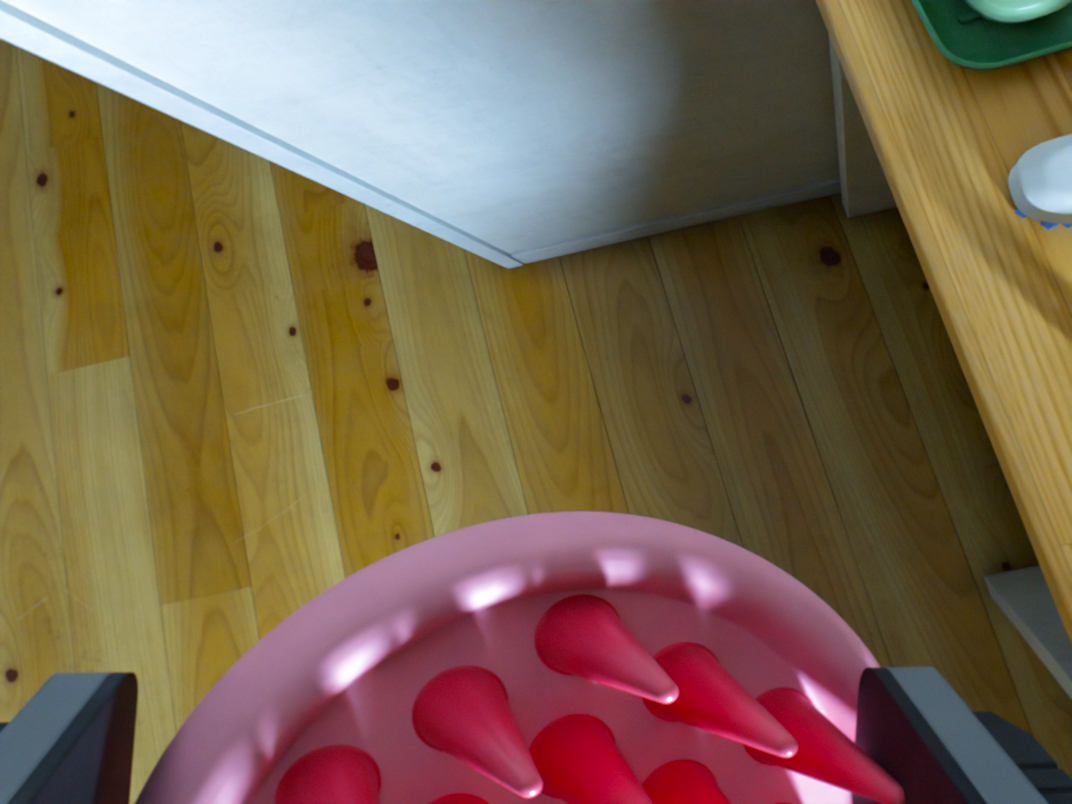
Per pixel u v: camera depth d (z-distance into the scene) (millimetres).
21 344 1449
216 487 1348
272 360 1390
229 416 1375
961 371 1262
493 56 736
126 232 1479
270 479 1341
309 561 1303
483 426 1324
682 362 1313
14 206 1517
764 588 125
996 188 477
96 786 103
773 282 1327
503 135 899
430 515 1300
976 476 1224
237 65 670
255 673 107
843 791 129
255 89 710
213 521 1336
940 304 475
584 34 731
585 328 1343
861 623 1194
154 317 1433
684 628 126
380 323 1385
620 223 1295
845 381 1278
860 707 121
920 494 1227
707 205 1295
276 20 623
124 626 1311
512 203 1110
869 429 1257
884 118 494
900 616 1190
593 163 1030
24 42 575
